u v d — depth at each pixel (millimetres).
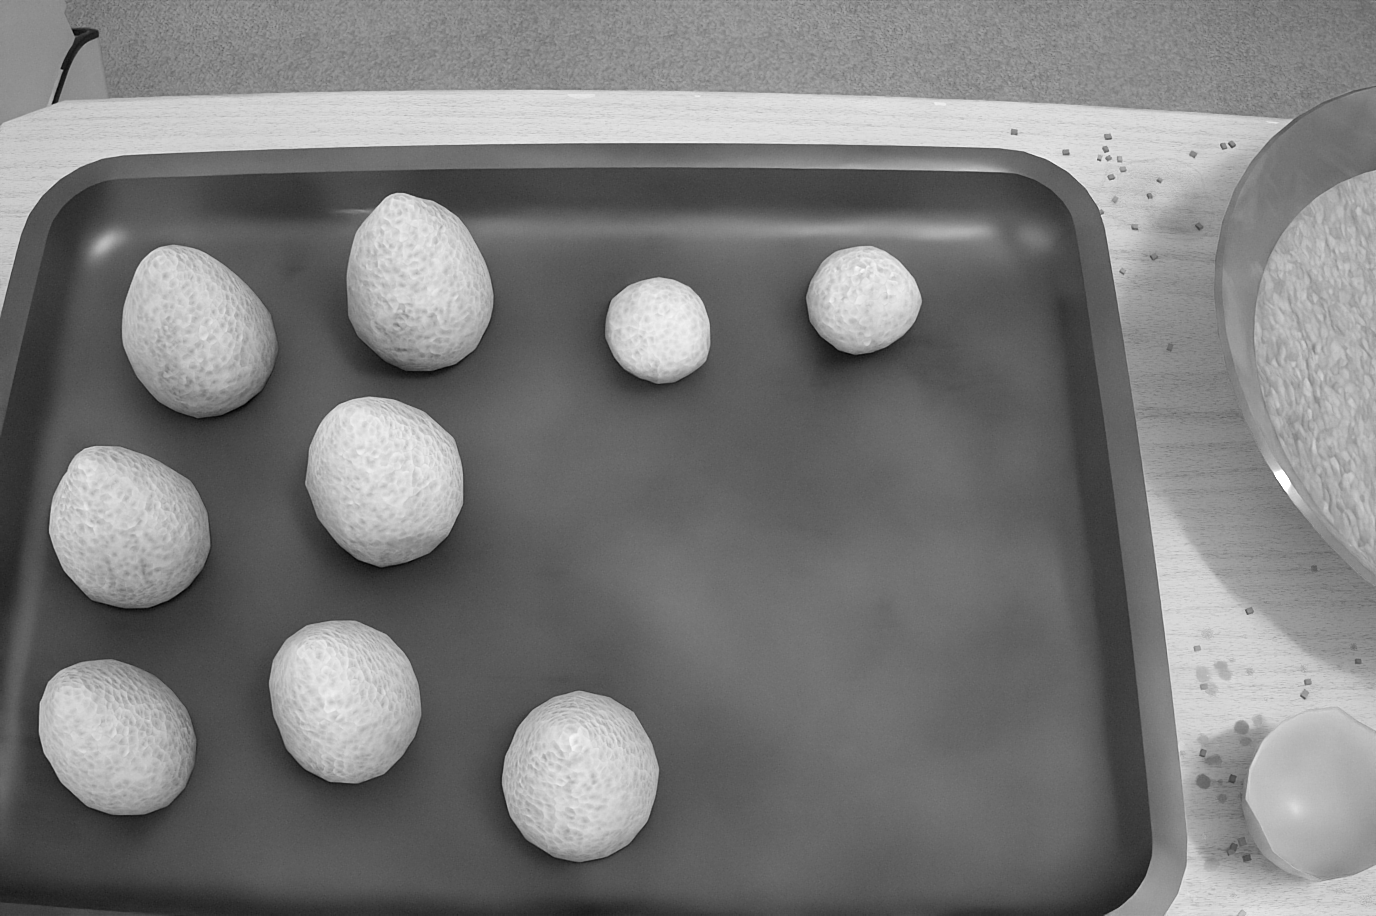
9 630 387
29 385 411
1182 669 394
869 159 441
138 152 464
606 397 425
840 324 412
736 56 1453
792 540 407
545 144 441
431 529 382
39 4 1137
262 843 368
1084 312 421
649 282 412
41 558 400
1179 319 442
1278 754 372
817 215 450
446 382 427
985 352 434
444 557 403
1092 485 405
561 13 1475
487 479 414
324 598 397
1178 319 442
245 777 375
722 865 368
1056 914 357
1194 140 473
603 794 336
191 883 362
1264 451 372
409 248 383
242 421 420
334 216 447
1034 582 403
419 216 383
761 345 434
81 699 328
